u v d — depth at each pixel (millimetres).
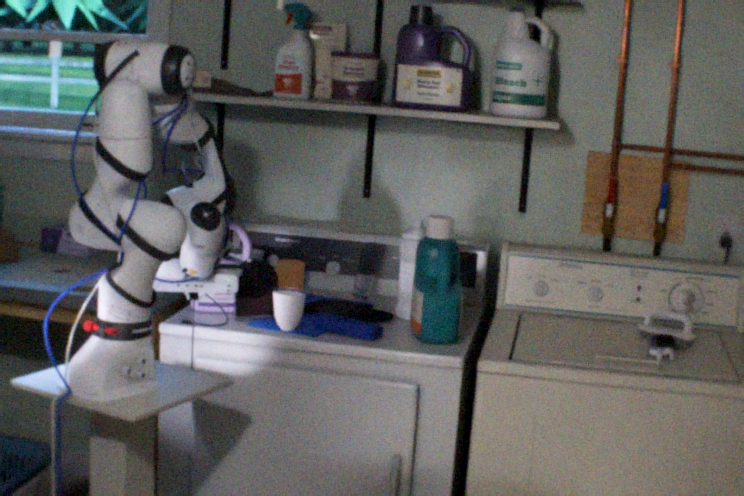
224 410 2821
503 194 3444
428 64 3193
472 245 3286
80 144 3624
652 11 3284
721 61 3273
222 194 2648
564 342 2908
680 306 3167
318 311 3022
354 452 2782
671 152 3311
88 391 2339
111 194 2345
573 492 2729
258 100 3229
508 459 2742
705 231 3361
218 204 2653
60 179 3672
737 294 3152
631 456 2691
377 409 2754
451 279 2890
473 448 2752
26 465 3738
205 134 2562
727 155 3285
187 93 2480
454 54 3401
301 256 3346
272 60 3494
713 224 3353
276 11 3467
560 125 3383
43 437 3836
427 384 2755
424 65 3195
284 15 3465
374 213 3518
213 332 2812
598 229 3395
